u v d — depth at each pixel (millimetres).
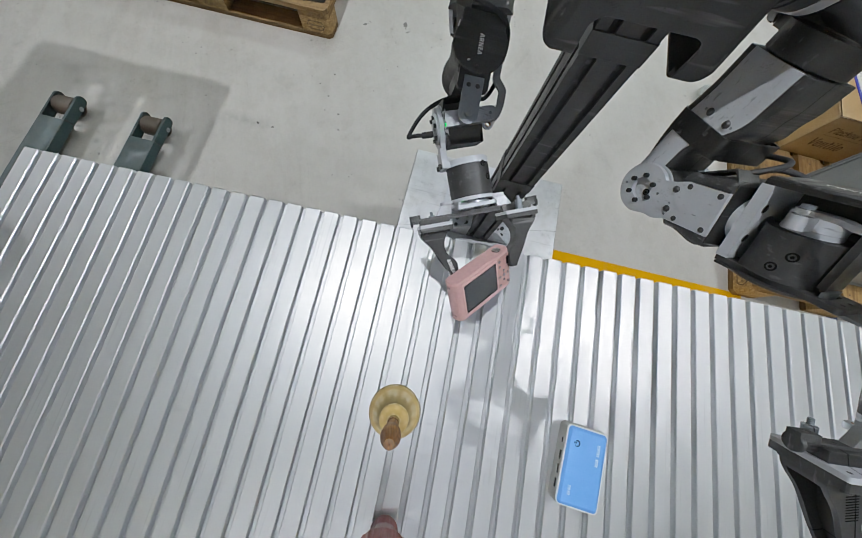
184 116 1437
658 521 492
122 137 1396
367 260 569
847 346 576
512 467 498
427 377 533
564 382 533
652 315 569
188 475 470
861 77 1244
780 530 502
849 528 204
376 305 547
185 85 1475
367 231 575
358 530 466
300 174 1403
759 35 1755
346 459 487
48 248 535
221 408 494
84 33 1509
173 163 1381
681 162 348
